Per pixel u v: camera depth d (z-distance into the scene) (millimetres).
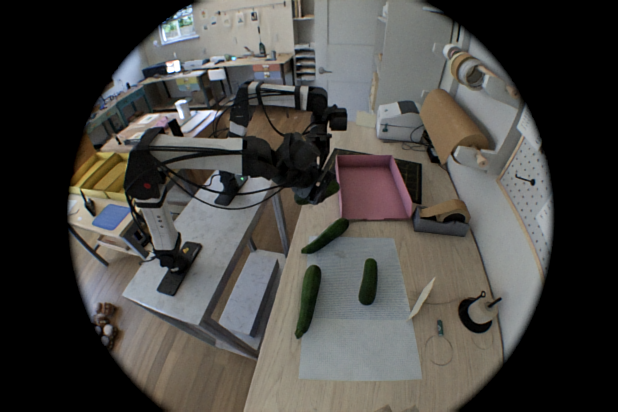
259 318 1245
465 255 668
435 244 703
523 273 466
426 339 510
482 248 668
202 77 3281
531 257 445
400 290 603
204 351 1265
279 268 1494
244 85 592
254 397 440
